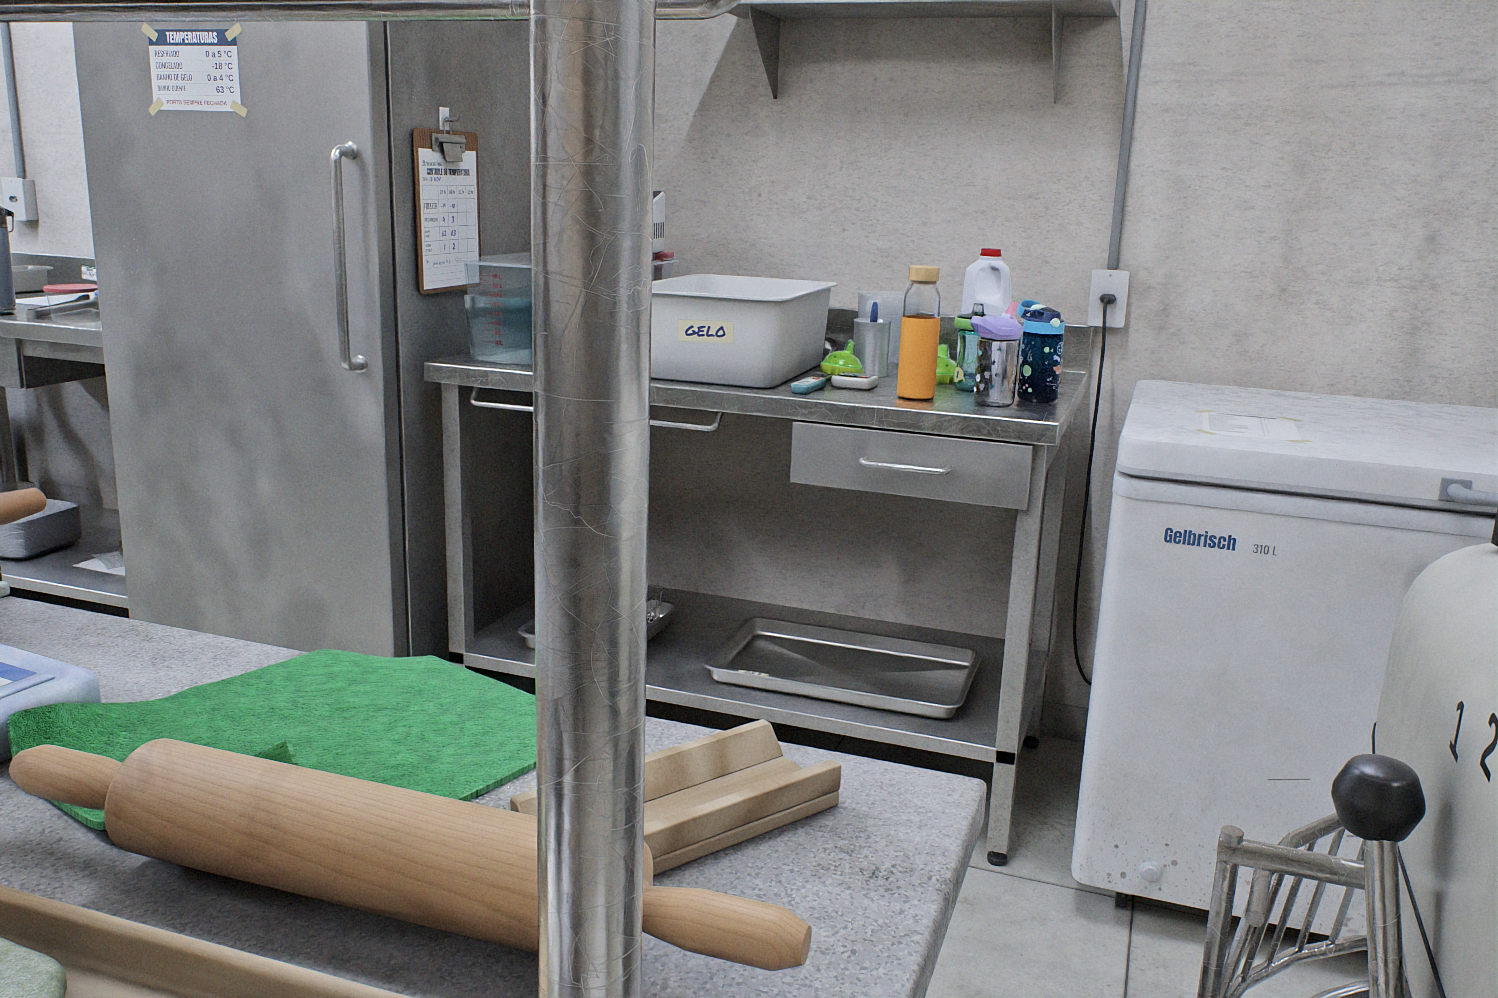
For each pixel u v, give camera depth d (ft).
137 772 1.906
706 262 9.407
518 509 9.605
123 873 1.982
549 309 0.907
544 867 1.031
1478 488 5.792
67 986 1.661
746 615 9.410
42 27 10.981
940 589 9.374
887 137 8.747
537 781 1.026
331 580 8.251
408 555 8.250
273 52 7.484
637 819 1.032
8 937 1.752
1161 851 6.715
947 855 2.125
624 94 0.870
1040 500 6.934
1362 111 7.739
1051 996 6.350
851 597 9.632
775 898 1.980
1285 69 7.828
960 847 2.158
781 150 9.020
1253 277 8.162
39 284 10.996
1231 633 6.330
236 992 1.633
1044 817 8.142
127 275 8.243
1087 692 9.174
